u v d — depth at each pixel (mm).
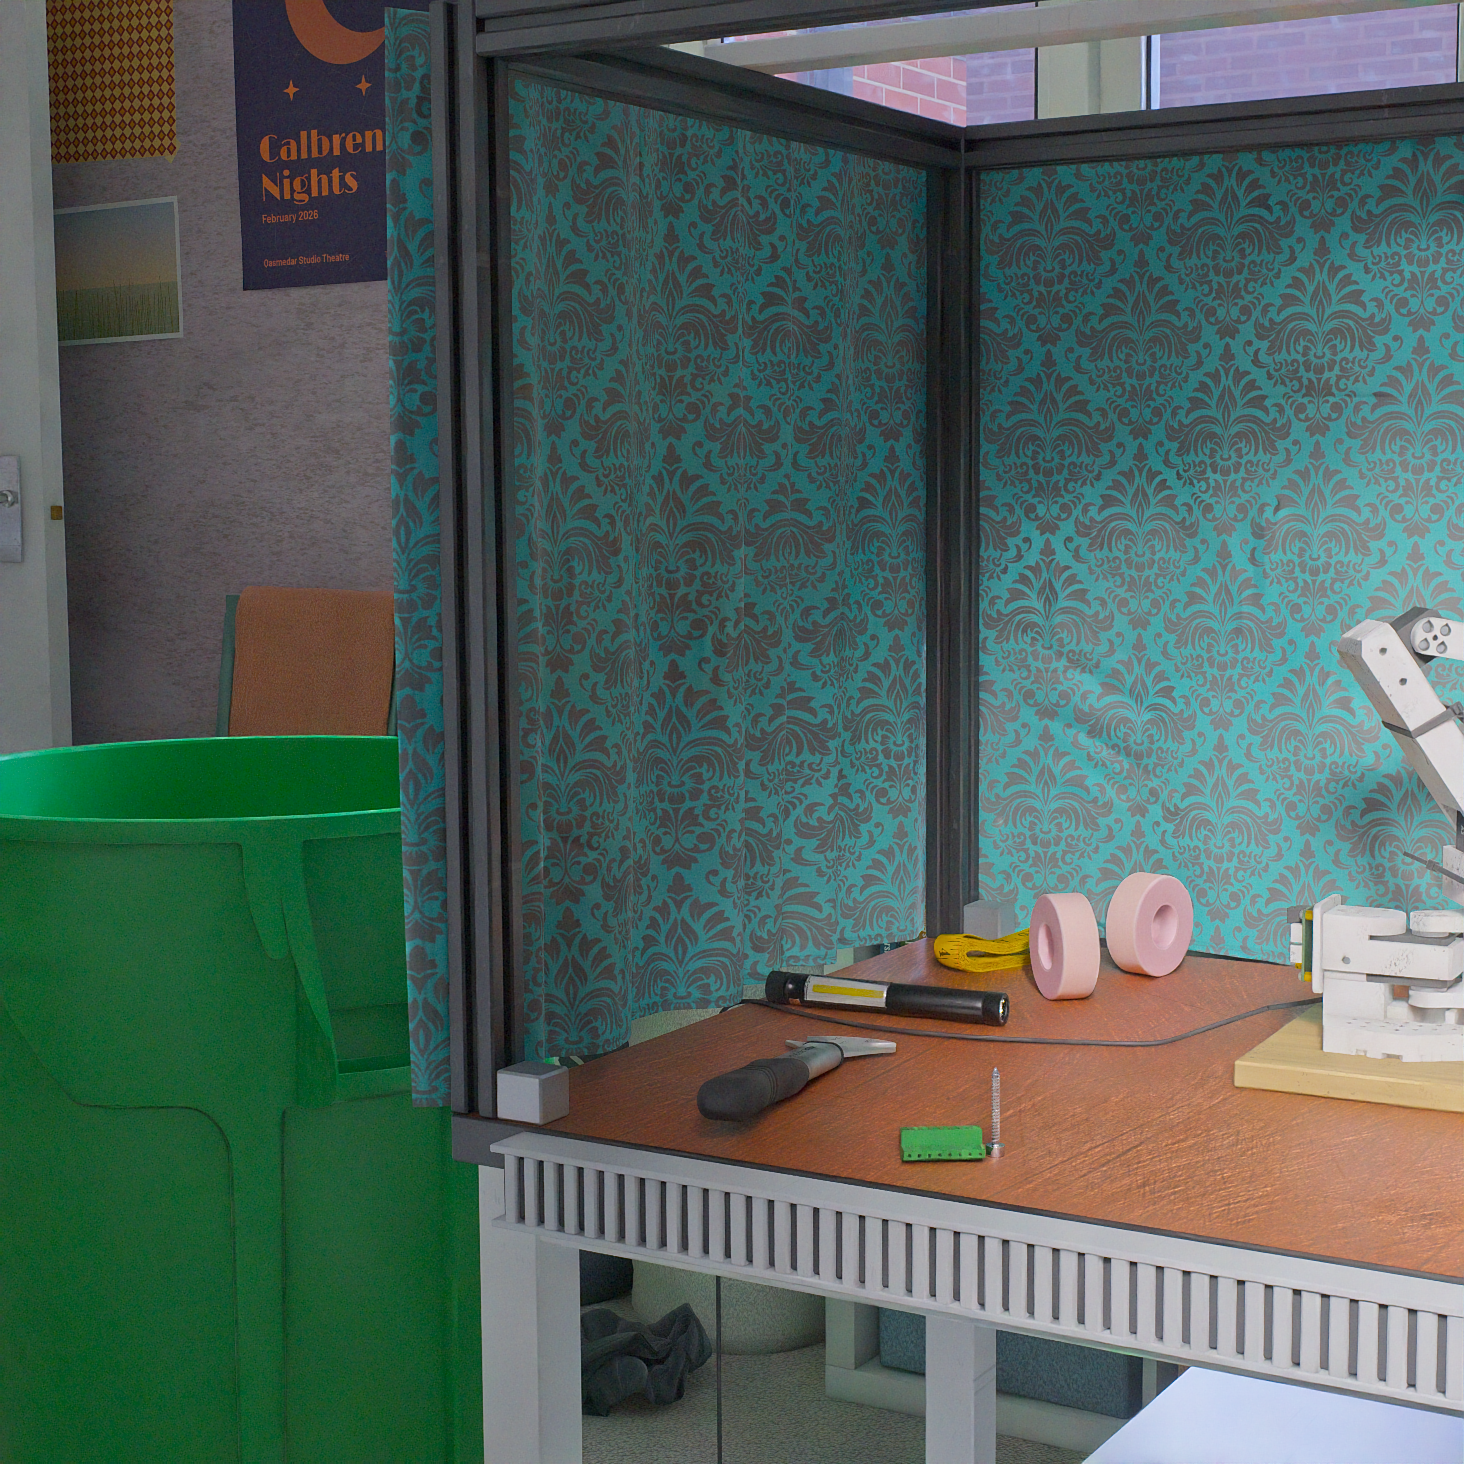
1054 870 1810
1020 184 1770
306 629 3451
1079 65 3075
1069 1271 1105
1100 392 1762
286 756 2510
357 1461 2035
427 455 1307
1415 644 1347
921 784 1810
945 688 1787
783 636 1645
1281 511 1684
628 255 1457
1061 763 1801
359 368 3505
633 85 1374
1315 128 1601
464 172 1260
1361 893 1667
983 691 1816
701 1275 2913
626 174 1452
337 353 3524
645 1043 1480
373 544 3522
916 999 1534
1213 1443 1478
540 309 1397
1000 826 1821
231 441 3645
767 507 1630
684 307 1533
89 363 3782
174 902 1924
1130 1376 2610
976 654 1790
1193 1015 1545
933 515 1772
